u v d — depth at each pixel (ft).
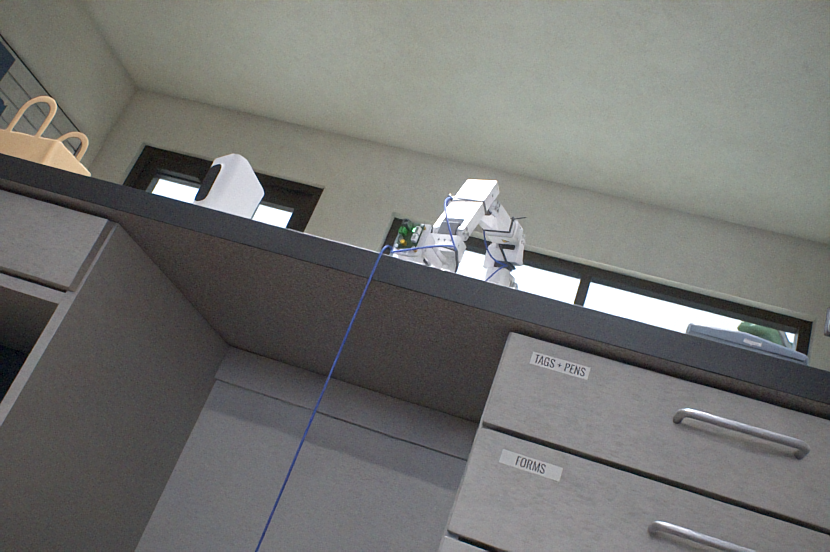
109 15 11.227
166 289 4.101
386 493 4.484
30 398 3.315
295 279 3.430
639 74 8.646
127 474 4.214
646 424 2.824
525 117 10.020
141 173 12.229
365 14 9.321
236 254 3.405
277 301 3.801
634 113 9.242
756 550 2.596
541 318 2.949
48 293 3.446
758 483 2.689
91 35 11.532
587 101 9.339
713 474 2.720
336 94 11.029
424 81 10.077
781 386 2.730
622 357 2.949
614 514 2.699
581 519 2.705
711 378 2.838
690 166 9.756
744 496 2.676
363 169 11.596
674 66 8.362
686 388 2.865
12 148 5.416
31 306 3.675
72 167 5.533
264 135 12.102
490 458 2.835
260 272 3.507
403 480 4.506
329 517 4.462
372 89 10.625
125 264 3.704
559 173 10.870
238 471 4.645
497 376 2.972
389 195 11.337
